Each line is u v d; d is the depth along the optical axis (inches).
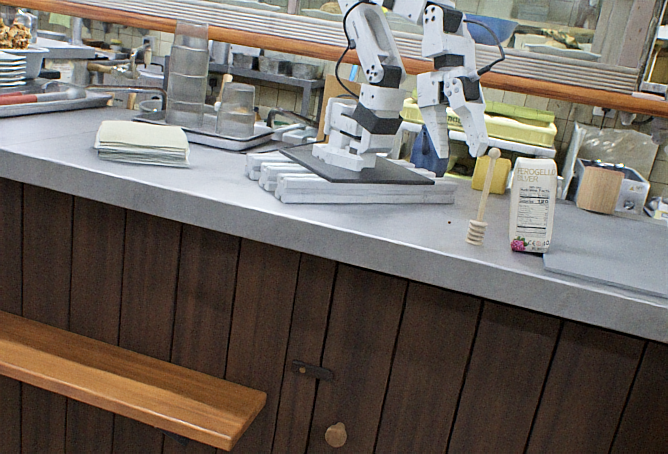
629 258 28.85
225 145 38.88
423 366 33.43
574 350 30.86
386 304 33.14
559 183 95.05
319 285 33.99
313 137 109.56
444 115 29.00
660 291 24.98
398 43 41.20
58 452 42.85
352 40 31.45
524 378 31.96
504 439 33.11
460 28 28.53
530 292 25.46
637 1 36.85
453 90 27.24
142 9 45.82
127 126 35.07
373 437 35.36
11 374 35.44
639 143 107.67
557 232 31.37
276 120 124.66
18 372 35.25
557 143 113.10
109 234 37.15
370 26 32.59
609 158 109.63
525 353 31.63
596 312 24.89
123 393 34.38
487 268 25.72
